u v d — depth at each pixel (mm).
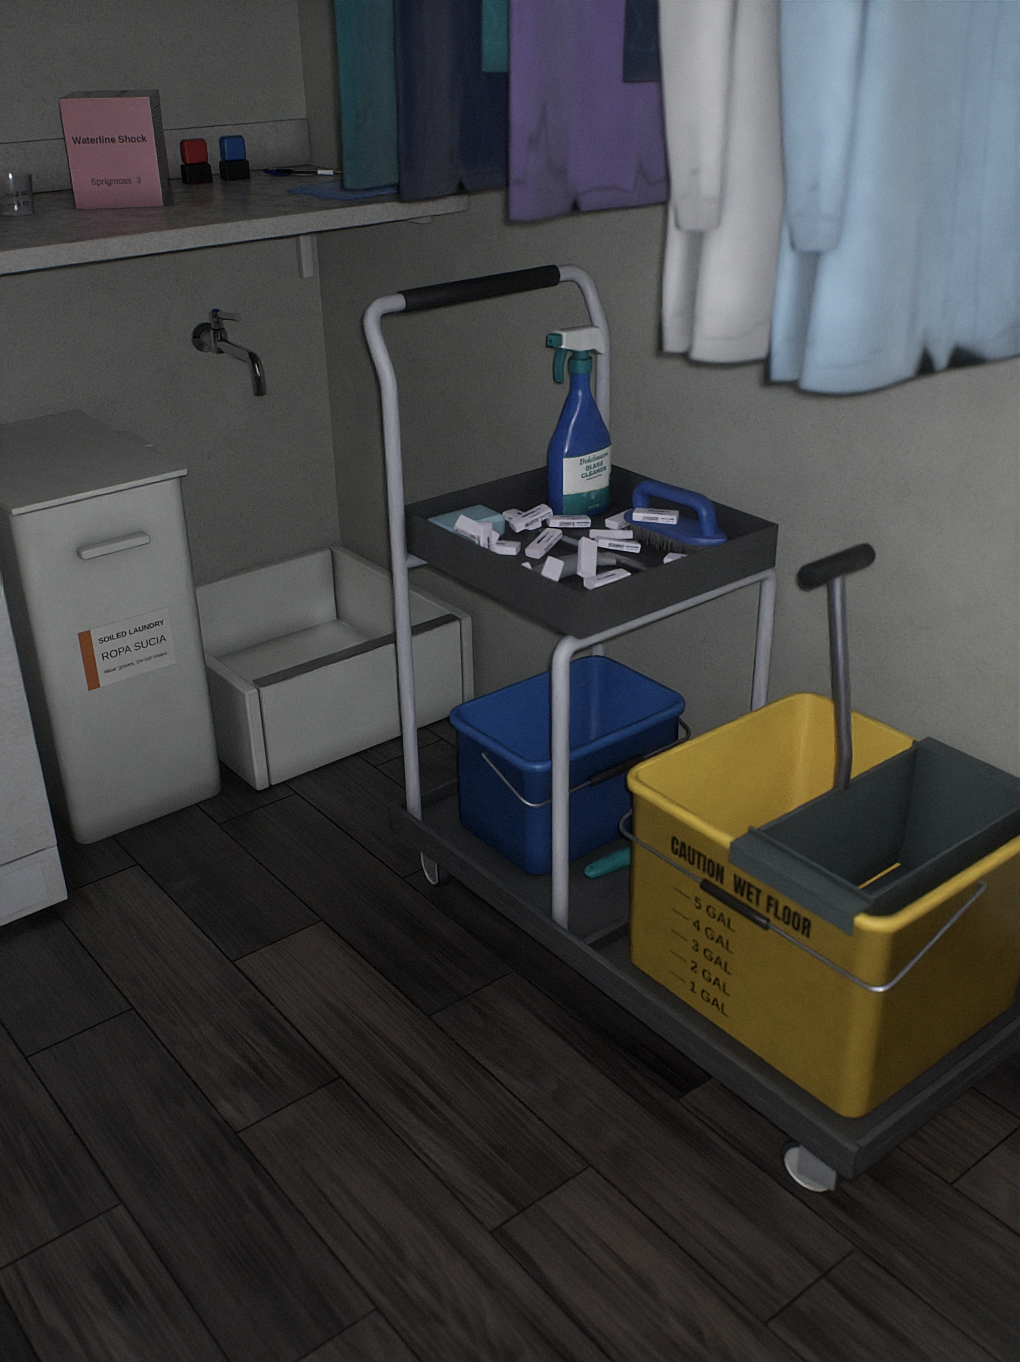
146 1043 1793
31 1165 1611
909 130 1065
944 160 1129
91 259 1818
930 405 1604
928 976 1460
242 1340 1400
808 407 1751
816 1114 1497
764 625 1832
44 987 1895
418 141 1446
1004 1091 1696
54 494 1968
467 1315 1422
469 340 2285
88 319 2350
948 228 1157
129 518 2038
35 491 1981
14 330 2277
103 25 2192
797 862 1435
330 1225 1527
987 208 1167
